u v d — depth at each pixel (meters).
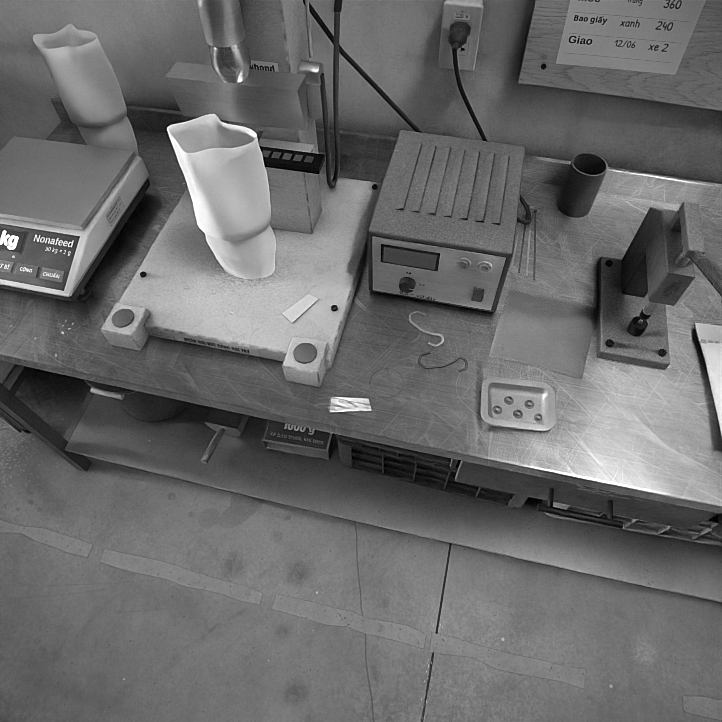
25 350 1.001
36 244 1.034
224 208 0.852
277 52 0.858
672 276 0.808
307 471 1.536
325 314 0.983
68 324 1.030
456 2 0.932
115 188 1.091
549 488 0.934
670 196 1.151
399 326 1.008
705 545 1.396
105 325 0.964
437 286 0.974
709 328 0.976
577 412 0.906
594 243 1.107
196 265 1.054
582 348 0.970
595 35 0.930
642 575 1.363
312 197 1.037
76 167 1.110
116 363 0.981
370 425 0.904
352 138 1.226
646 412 0.903
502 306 1.027
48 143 1.157
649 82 0.973
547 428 0.871
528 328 0.993
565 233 1.123
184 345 0.998
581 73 0.990
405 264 0.942
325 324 0.972
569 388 0.931
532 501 1.473
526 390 0.921
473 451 0.875
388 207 0.933
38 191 1.074
